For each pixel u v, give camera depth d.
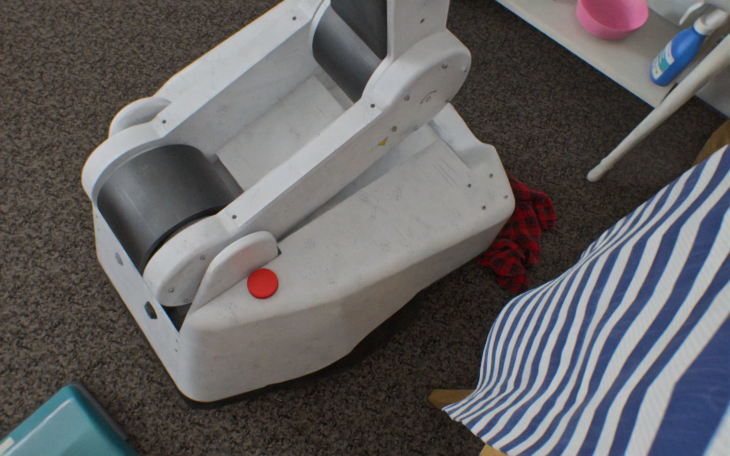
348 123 0.609
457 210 0.737
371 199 0.729
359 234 0.706
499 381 0.343
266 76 0.679
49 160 1.106
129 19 1.281
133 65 1.227
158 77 1.221
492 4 1.440
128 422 0.921
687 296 0.180
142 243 0.596
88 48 1.233
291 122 0.736
